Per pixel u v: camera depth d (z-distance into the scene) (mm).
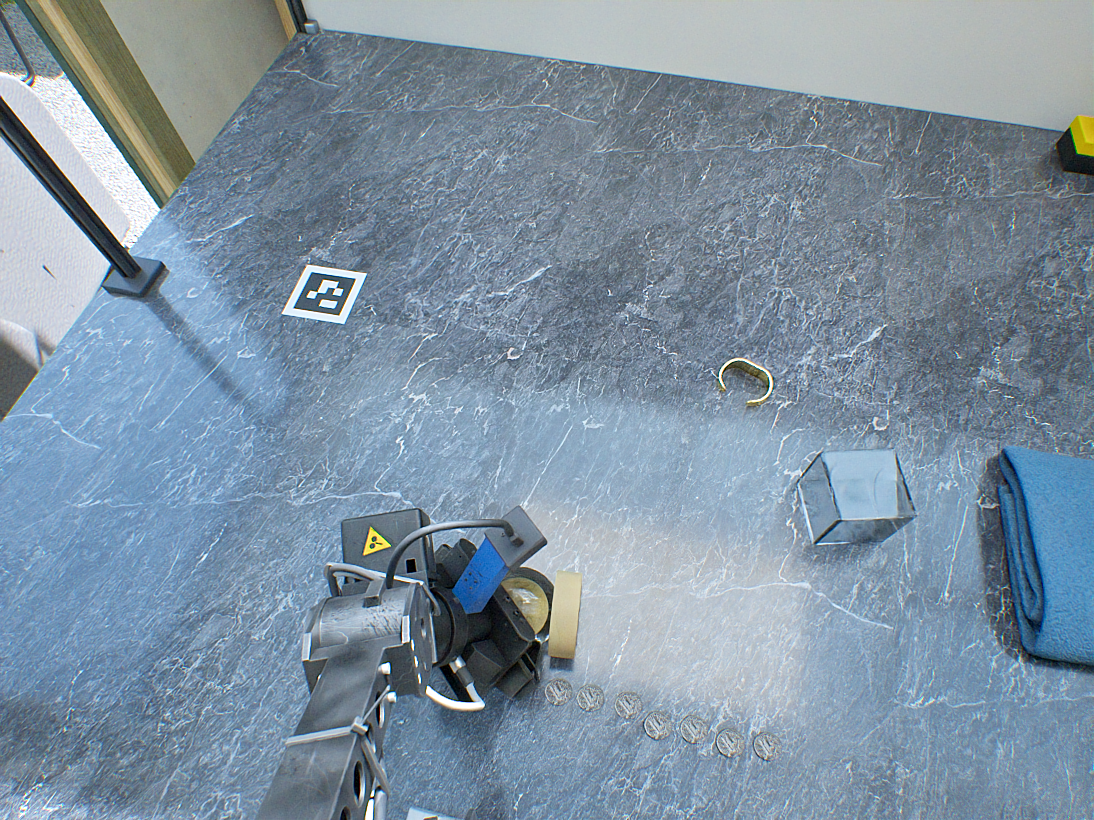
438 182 971
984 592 661
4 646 638
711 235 914
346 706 309
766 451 744
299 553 686
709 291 863
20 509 711
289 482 727
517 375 797
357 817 268
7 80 1547
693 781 579
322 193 960
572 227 922
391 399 781
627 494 718
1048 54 938
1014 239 909
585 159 995
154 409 775
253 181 975
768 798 572
